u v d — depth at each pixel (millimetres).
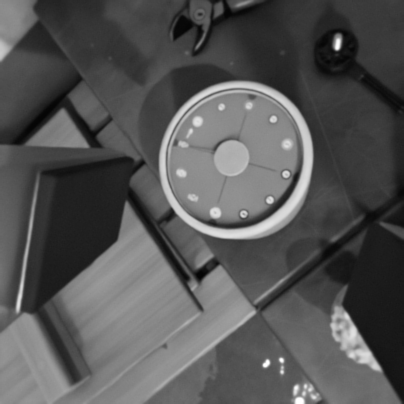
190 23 292
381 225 68
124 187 70
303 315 248
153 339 317
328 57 252
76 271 55
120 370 323
